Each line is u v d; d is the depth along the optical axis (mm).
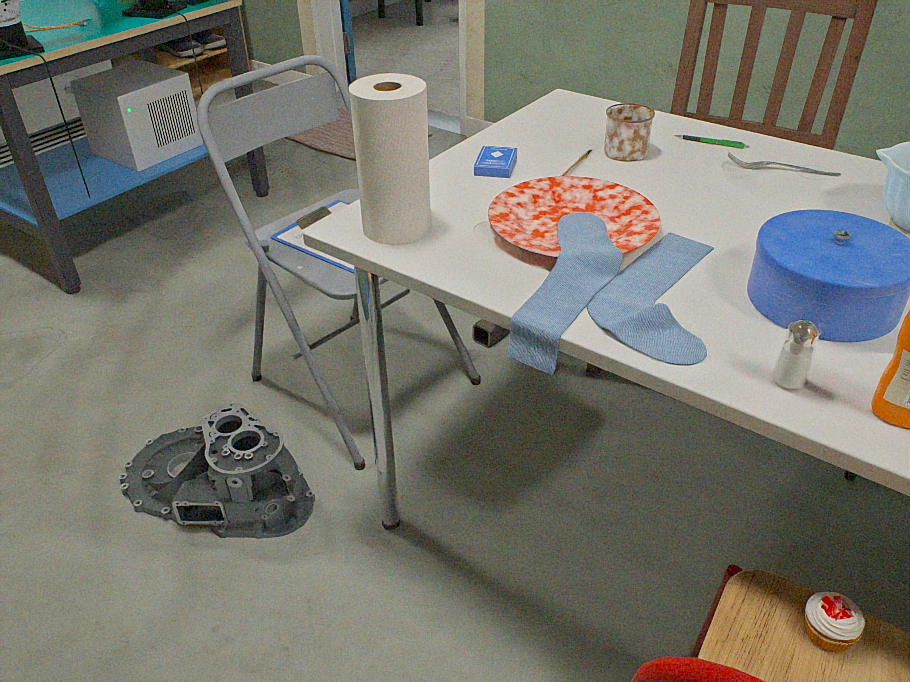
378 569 1605
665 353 980
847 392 920
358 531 1684
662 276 1122
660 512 1710
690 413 1961
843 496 1736
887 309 971
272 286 1732
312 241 1248
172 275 2530
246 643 1477
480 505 1736
